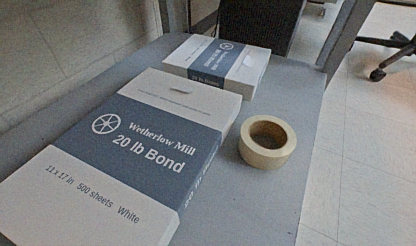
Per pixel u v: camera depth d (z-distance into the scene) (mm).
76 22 630
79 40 658
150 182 321
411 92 970
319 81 610
